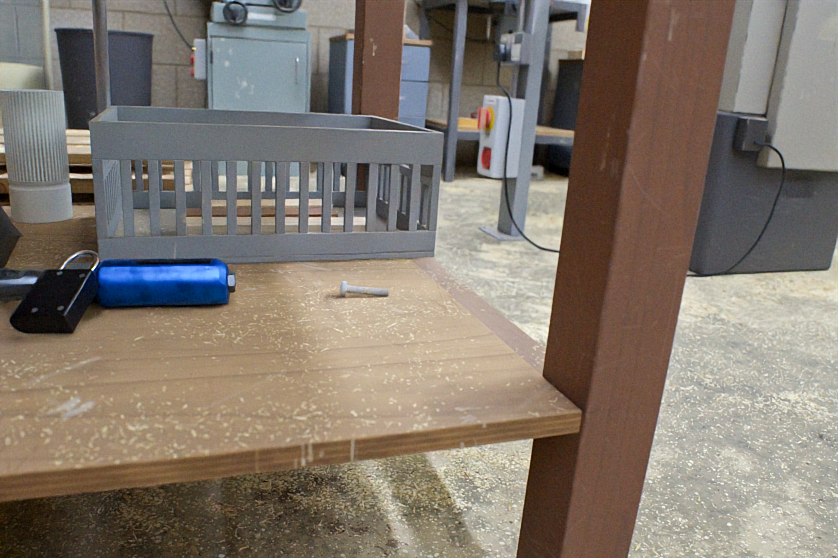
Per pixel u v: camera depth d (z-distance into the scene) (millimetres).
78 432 388
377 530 652
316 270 751
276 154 732
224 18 2549
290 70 2701
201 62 2732
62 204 891
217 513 658
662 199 425
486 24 3413
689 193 431
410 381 491
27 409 408
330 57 3075
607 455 481
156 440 387
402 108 2900
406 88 2878
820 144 1653
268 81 2686
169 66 2978
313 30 3140
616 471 489
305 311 619
